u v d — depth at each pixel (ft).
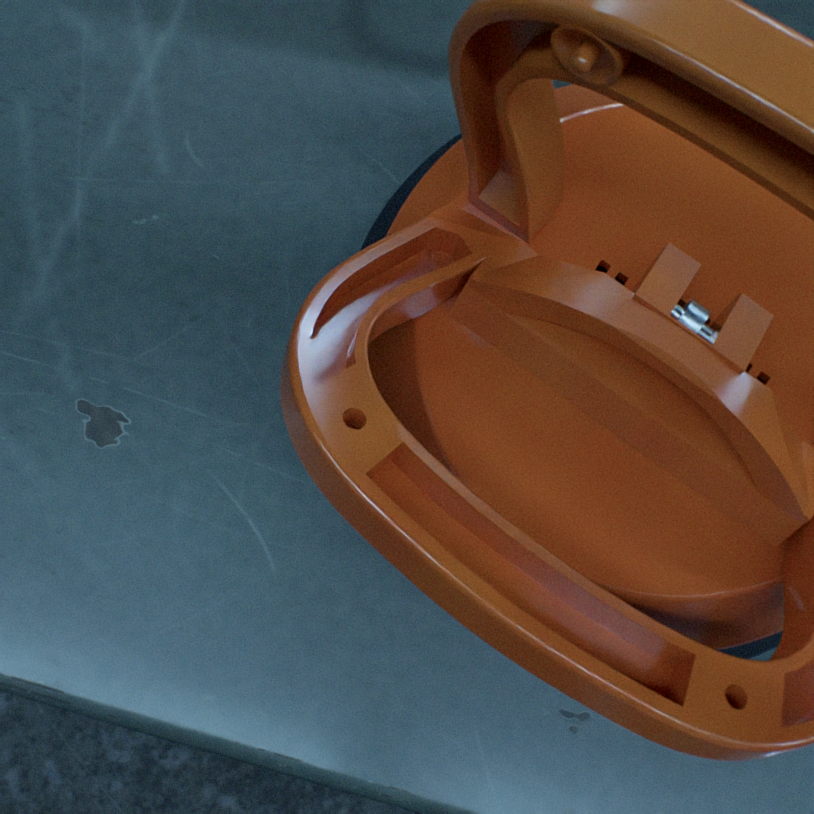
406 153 0.684
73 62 0.686
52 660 0.621
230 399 0.652
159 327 0.658
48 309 0.657
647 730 0.472
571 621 0.489
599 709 0.476
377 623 0.632
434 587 0.474
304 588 0.634
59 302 0.658
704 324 0.548
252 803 2.231
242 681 0.623
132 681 0.621
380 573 0.637
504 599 0.461
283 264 0.668
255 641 0.627
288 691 0.623
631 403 0.544
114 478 0.641
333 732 0.620
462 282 0.560
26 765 2.226
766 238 0.582
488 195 0.565
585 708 0.628
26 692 0.620
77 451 0.643
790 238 0.583
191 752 2.244
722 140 0.383
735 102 0.353
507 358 0.565
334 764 0.617
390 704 0.624
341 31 0.697
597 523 0.552
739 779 0.625
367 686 0.626
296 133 0.683
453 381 0.562
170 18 0.694
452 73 0.463
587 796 0.620
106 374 0.651
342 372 0.495
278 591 0.633
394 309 0.533
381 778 0.617
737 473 0.539
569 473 0.556
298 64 0.692
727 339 0.525
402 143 0.685
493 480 0.553
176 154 0.678
